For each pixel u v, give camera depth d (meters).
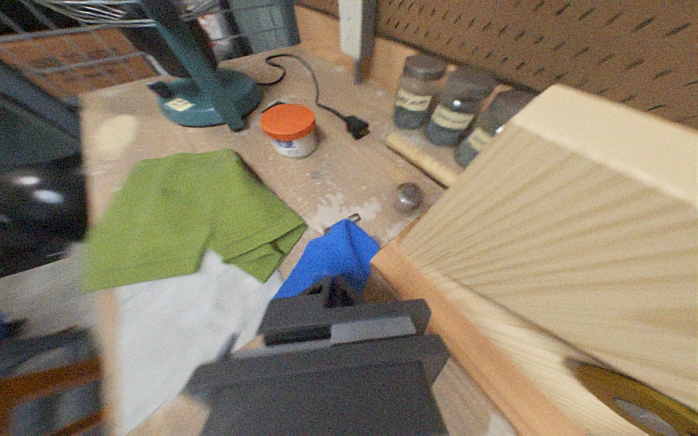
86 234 0.566
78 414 0.662
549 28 0.200
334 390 0.057
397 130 0.342
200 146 0.302
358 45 0.346
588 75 0.197
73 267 1.023
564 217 0.060
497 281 0.103
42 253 1.049
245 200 0.215
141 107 0.360
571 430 0.126
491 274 0.104
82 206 0.528
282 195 0.252
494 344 0.150
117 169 0.269
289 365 0.060
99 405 0.737
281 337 0.078
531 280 0.085
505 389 0.137
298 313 0.078
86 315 0.902
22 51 0.830
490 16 0.228
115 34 0.950
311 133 0.276
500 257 0.091
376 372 0.061
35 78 0.893
